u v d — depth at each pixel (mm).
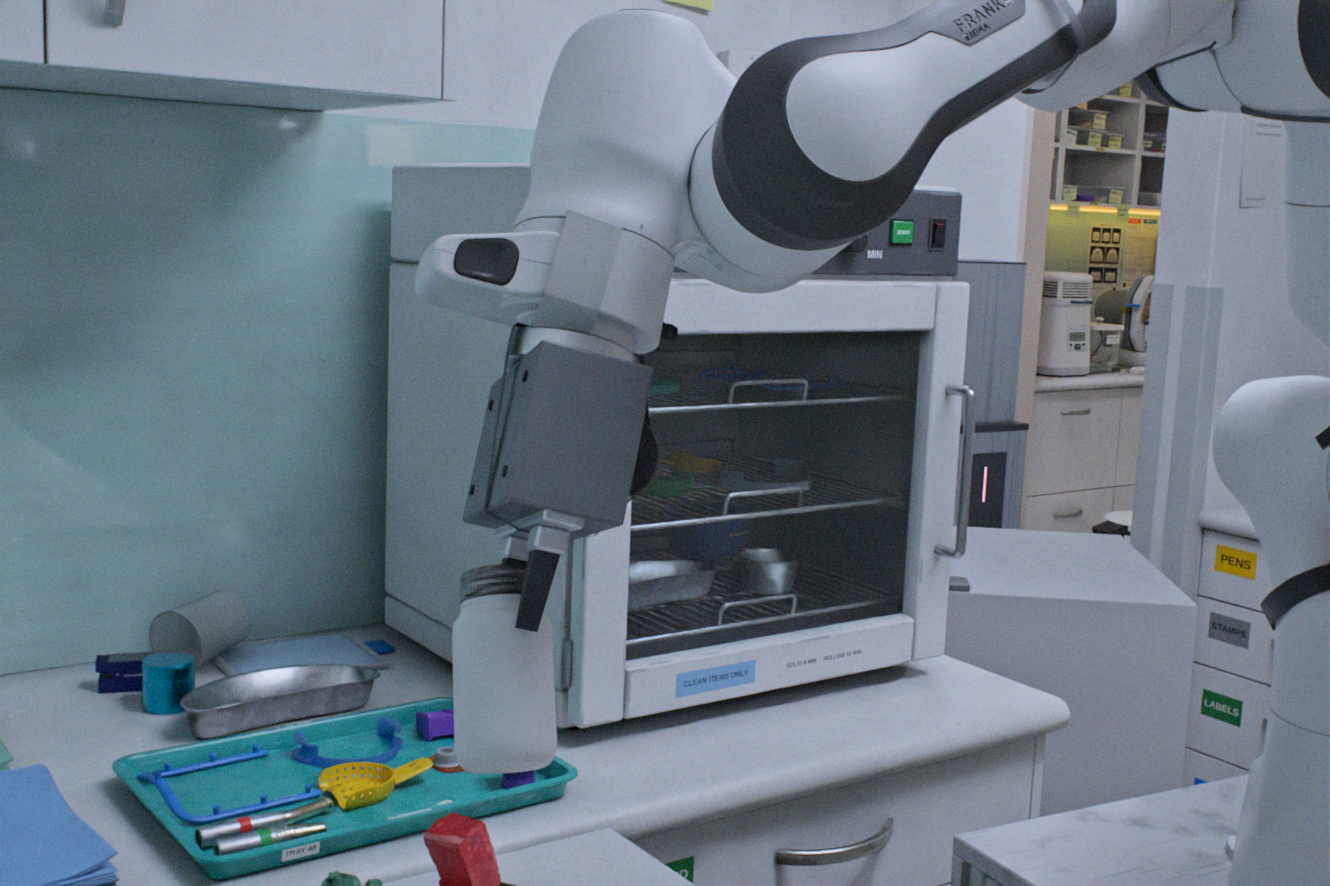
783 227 699
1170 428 2735
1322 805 1041
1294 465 1049
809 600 1757
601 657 1374
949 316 1583
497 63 1760
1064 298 5018
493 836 1185
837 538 1751
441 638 1592
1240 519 2666
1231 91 937
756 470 1777
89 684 1504
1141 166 5981
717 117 792
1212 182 2639
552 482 686
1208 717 2755
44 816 1119
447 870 1027
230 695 1434
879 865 1469
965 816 1537
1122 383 5128
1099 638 2152
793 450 1811
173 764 1279
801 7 4851
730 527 1726
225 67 1247
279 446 1660
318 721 1365
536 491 683
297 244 1640
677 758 1370
